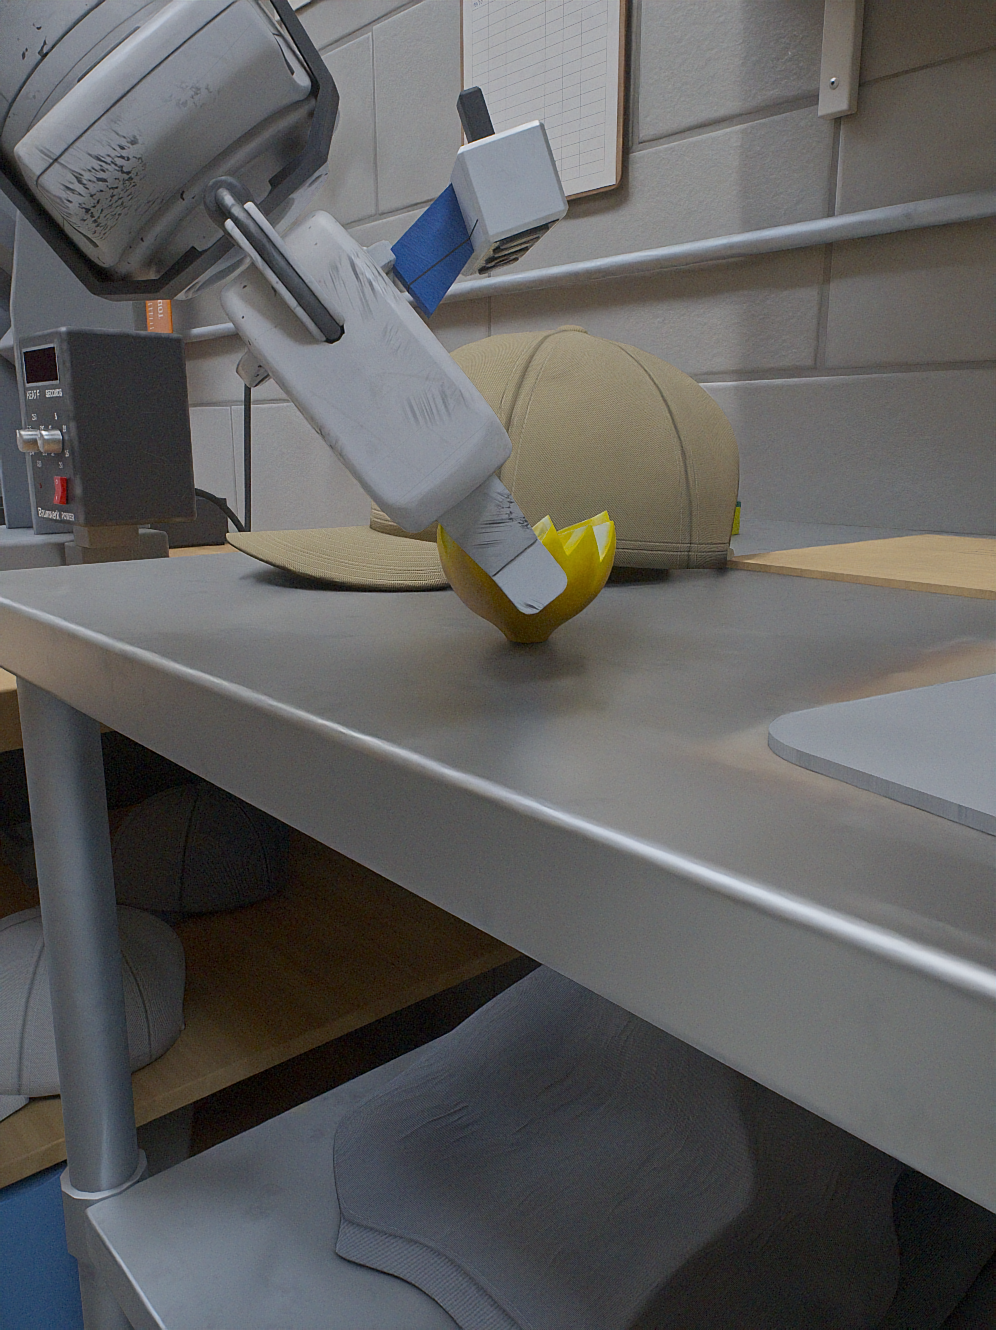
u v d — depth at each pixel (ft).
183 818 3.571
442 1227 1.799
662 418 1.623
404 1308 1.673
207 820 3.591
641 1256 1.705
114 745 4.591
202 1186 1.944
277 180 0.948
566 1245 1.746
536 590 1.015
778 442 2.817
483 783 0.704
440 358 0.784
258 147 0.919
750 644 1.153
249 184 0.942
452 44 3.557
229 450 5.220
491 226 0.930
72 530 3.554
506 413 1.560
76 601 1.467
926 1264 1.663
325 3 4.063
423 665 1.054
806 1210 1.618
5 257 3.413
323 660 1.079
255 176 0.943
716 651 1.117
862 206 2.545
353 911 3.632
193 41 0.746
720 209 2.853
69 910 1.800
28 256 3.328
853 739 0.753
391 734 0.812
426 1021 4.607
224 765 1.001
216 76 0.757
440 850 0.745
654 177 3.004
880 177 2.501
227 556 2.004
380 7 3.816
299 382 0.782
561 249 3.318
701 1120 1.920
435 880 0.755
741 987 0.551
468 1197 1.847
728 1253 1.614
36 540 3.340
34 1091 2.558
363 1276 1.736
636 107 3.020
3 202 3.532
